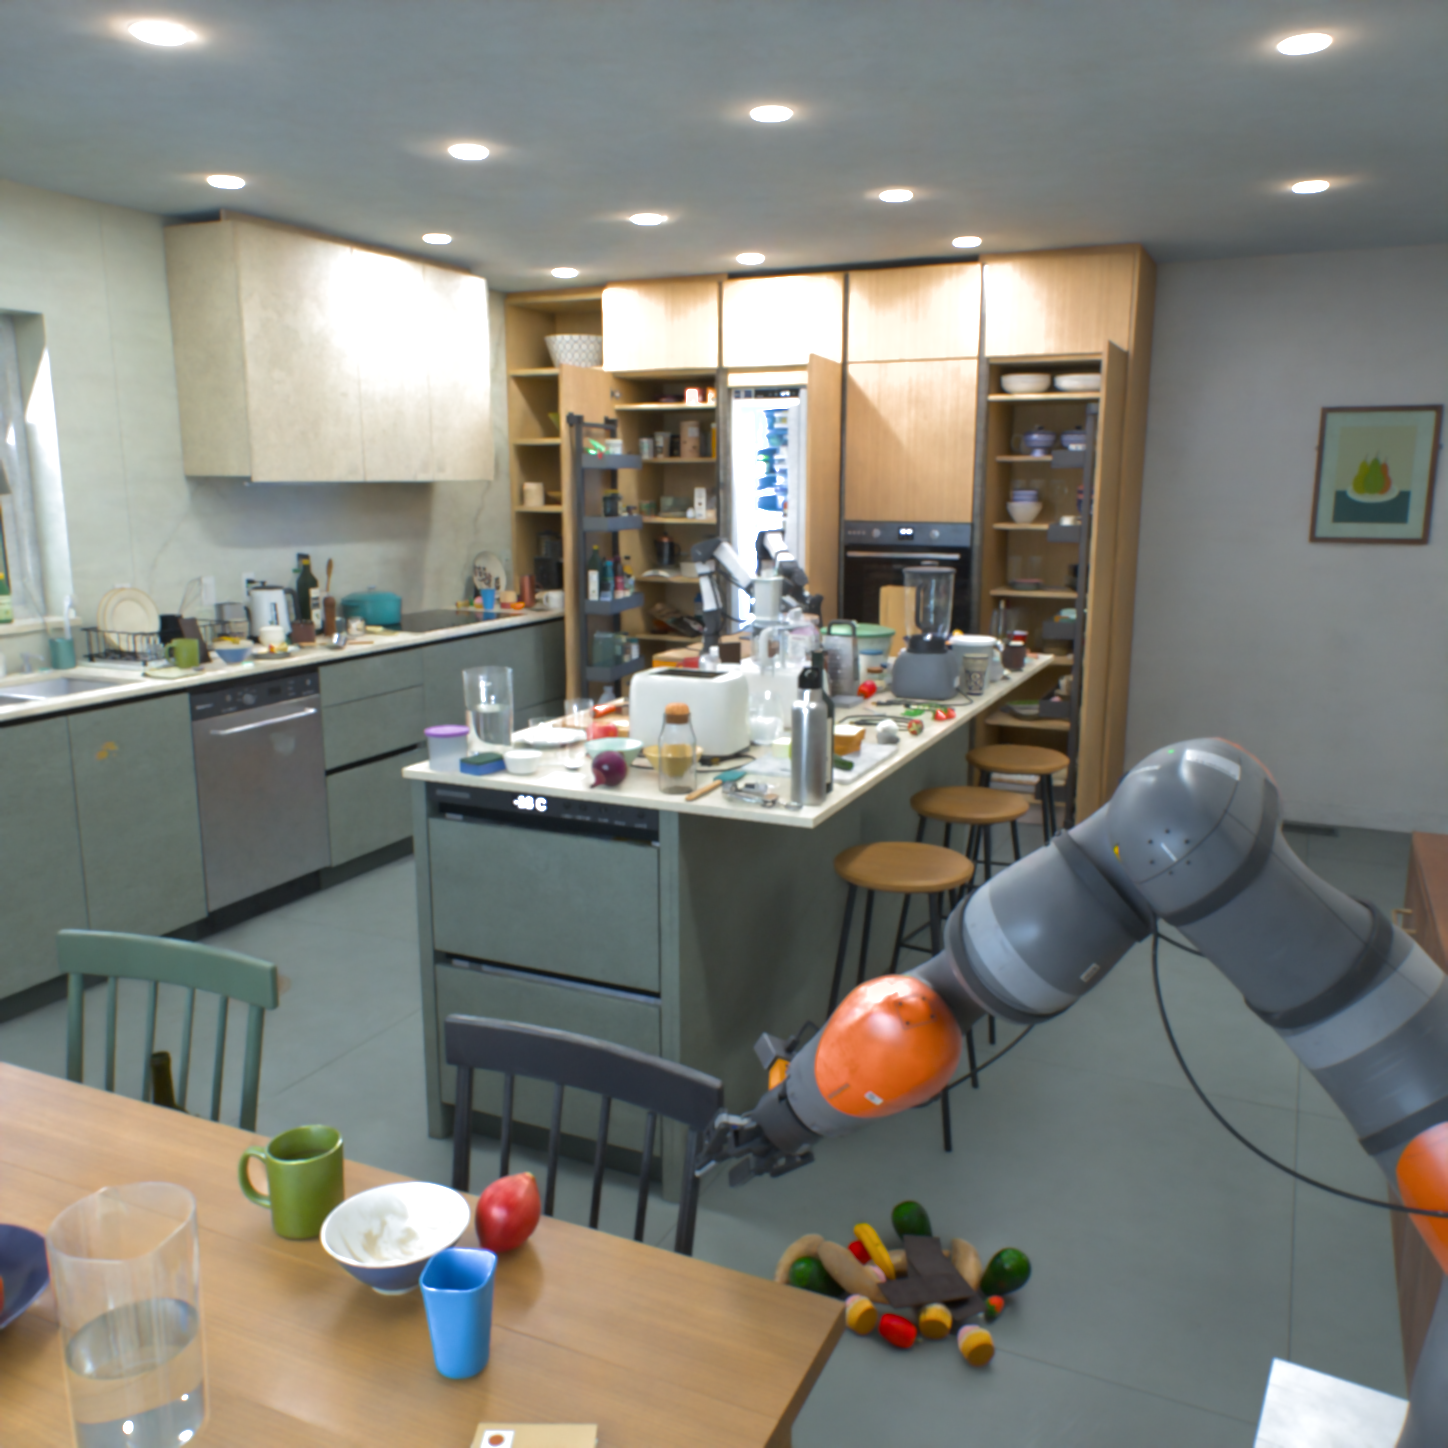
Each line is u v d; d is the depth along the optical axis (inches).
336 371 196.92
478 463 231.93
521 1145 118.92
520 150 145.12
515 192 166.73
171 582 189.16
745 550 245.59
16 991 144.34
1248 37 107.94
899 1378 88.62
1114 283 204.47
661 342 239.71
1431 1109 38.63
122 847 155.67
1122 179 159.57
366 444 204.43
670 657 180.90
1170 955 166.17
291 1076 132.80
